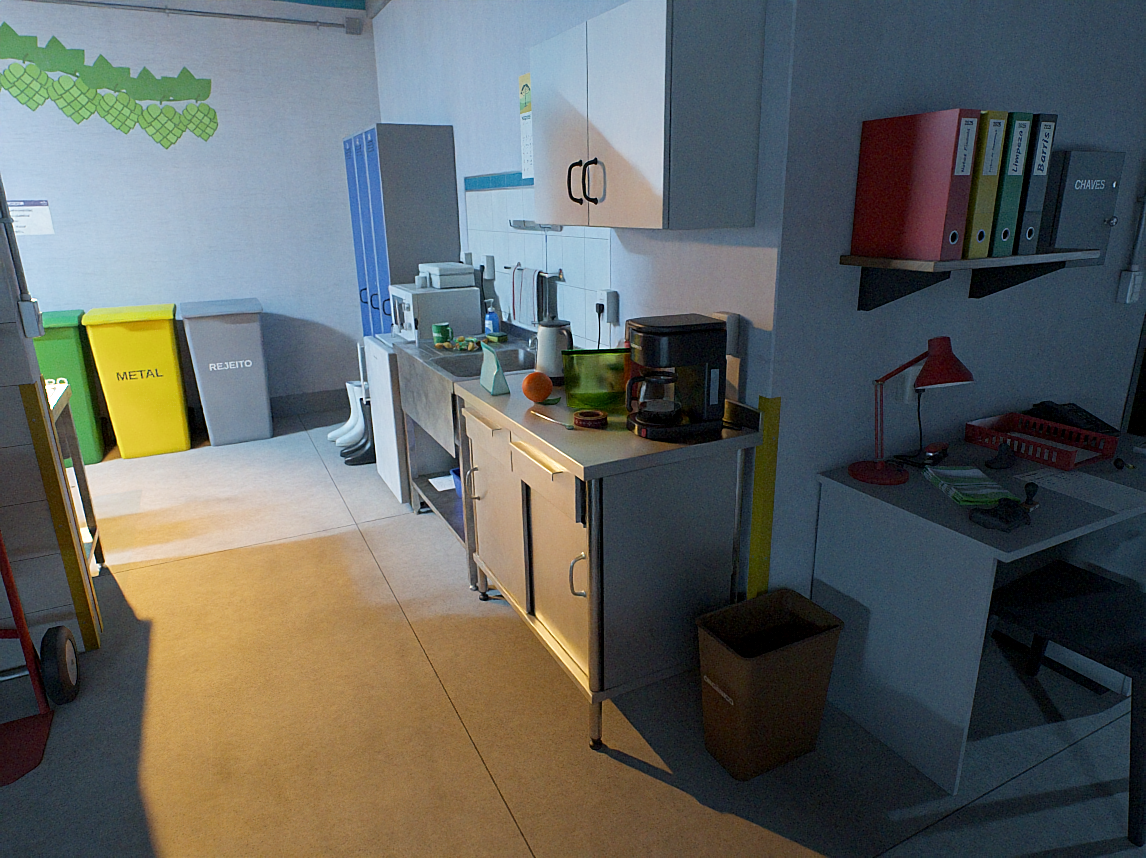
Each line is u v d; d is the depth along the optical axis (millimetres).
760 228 1957
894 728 2082
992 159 1766
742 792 1960
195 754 2131
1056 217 2281
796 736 2034
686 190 1848
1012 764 2040
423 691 2390
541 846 1806
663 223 1845
